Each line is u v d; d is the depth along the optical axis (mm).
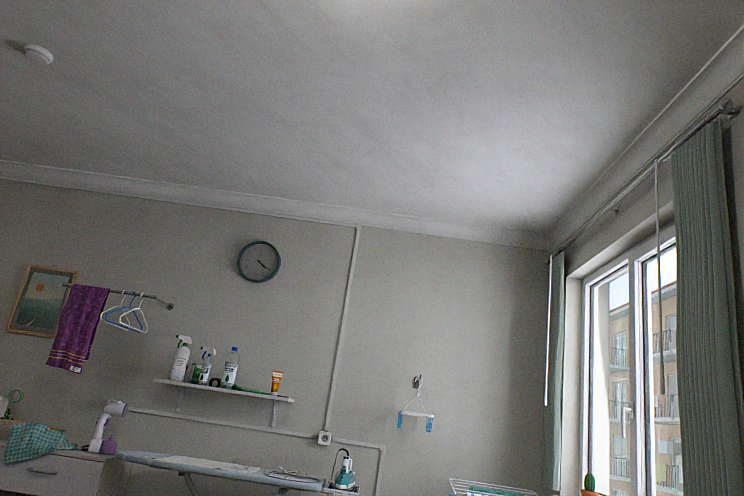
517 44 1873
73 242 3531
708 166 1762
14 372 3260
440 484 3087
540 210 3164
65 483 2716
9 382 3241
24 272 3462
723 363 1556
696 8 1618
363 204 3465
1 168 3671
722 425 1508
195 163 3227
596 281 3063
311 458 3124
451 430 3182
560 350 2991
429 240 3565
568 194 2914
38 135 3166
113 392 3229
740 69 1751
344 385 3258
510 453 3145
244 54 2147
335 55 2072
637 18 1687
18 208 3603
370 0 1775
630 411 2326
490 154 2624
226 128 2755
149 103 2624
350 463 2921
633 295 2479
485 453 3144
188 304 3407
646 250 2413
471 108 2278
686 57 1817
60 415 3184
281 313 3396
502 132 2421
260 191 3504
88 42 2219
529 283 3478
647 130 2228
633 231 2443
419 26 1857
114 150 3215
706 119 1826
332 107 2425
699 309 1698
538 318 3405
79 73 2456
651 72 1911
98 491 2733
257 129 2718
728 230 1657
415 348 3335
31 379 3248
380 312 3405
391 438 3164
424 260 3519
